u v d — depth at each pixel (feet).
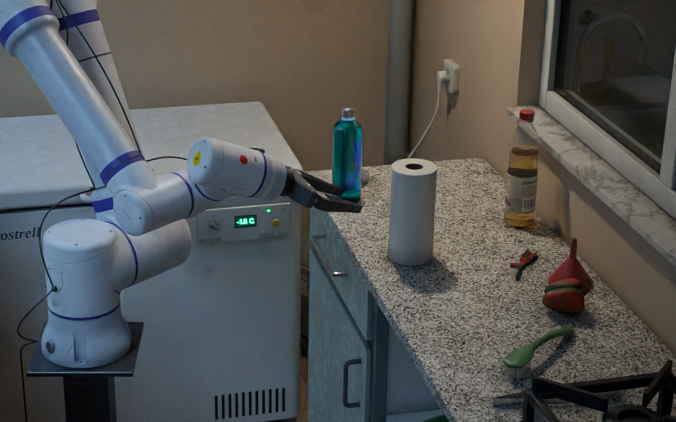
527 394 7.784
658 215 9.206
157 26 13.303
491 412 8.118
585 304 9.452
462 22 12.460
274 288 12.322
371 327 10.110
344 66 13.962
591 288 9.680
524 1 10.971
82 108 9.015
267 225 12.031
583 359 8.732
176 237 9.872
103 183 9.032
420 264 9.988
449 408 8.157
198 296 12.161
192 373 12.459
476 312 9.314
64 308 9.423
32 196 11.375
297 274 12.340
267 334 12.494
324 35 13.774
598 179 9.800
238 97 13.806
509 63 11.384
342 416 11.121
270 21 13.572
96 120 8.996
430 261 10.060
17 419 12.194
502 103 11.622
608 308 9.401
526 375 8.531
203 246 11.977
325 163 14.344
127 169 8.904
